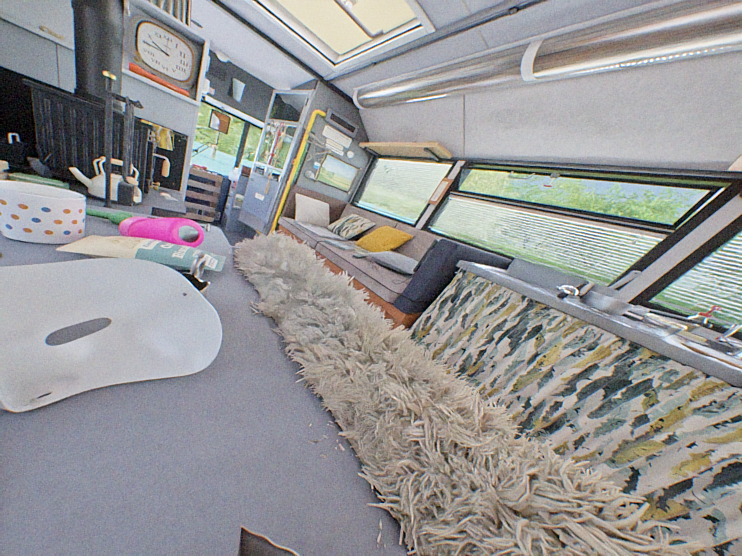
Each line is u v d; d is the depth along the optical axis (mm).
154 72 1261
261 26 1524
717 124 883
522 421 825
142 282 211
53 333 214
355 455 198
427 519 165
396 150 2133
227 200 2956
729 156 919
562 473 151
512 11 890
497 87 1284
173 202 1296
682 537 150
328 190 2595
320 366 262
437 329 1085
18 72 1033
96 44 858
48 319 178
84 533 117
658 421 616
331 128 2203
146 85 1237
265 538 96
